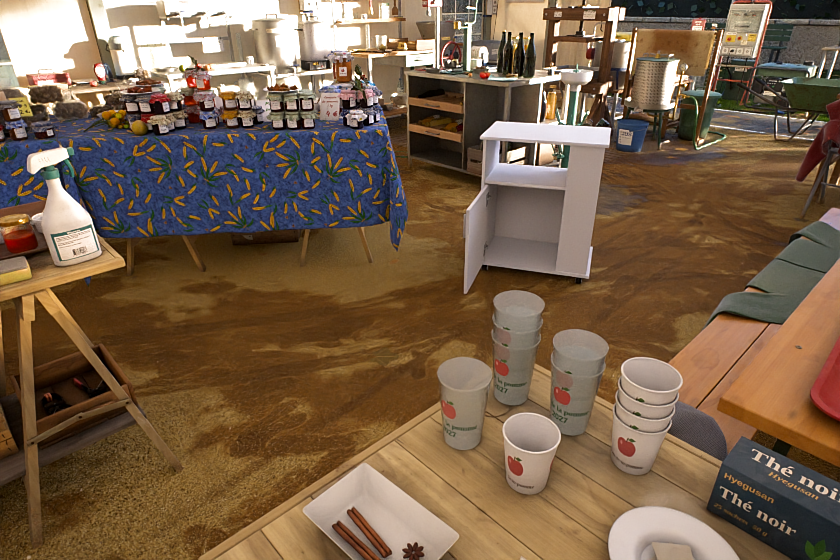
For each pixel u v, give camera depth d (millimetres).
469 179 4484
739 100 7769
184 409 1962
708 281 2825
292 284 2830
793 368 896
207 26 5048
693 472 715
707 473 714
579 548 617
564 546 619
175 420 1910
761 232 3415
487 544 622
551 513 659
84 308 2621
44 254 1354
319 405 1976
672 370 678
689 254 3127
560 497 680
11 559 1435
